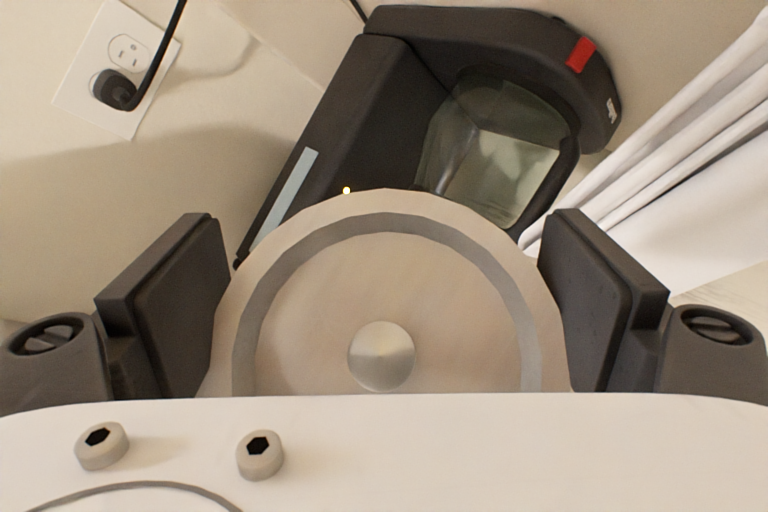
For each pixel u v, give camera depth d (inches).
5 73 14.29
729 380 2.18
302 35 19.48
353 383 4.21
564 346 3.72
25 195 15.96
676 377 2.20
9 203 15.75
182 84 17.84
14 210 15.93
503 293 4.23
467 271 4.41
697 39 11.05
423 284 4.42
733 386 2.14
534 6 13.24
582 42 12.61
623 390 2.96
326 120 17.64
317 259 4.54
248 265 4.11
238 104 19.65
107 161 17.22
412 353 3.52
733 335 2.52
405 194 4.23
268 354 4.28
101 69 15.74
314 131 17.93
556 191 13.06
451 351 4.23
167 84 17.48
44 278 17.46
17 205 15.93
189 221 3.81
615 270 3.04
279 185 18.29
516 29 13.15
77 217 17.34
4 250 16.23
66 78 15.20
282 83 20.60
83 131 16.31
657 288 2.77
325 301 4.43
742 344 2.54
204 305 3.76
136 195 18.43
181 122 18.40
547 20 12.90
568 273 3.64
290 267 4.40
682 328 2.56
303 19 19.21
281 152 22.05
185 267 3.41
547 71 13.24
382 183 18.71
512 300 4.11
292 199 17.38
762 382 2.16
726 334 2.53
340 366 4.26
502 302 4.29
